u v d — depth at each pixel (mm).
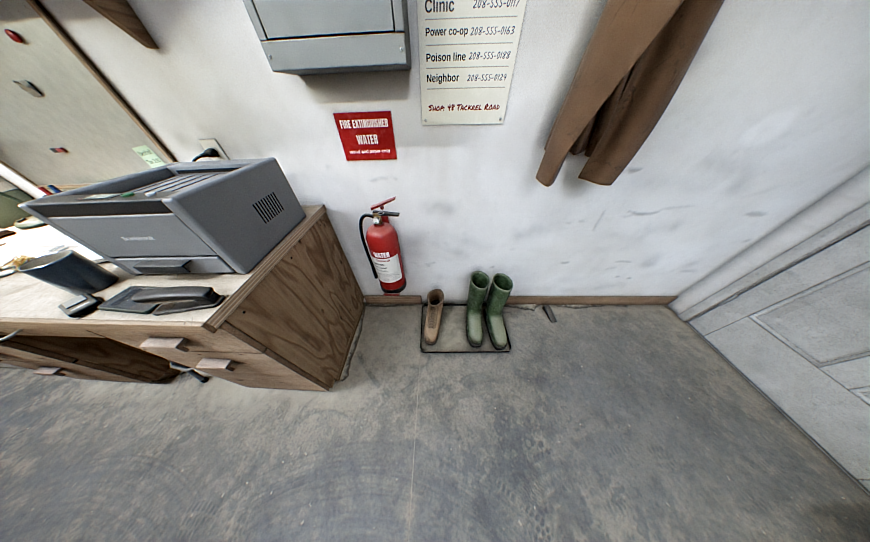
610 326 1187
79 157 697
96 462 769
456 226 902
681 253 977
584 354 1065
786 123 579
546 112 588
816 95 530
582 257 1018
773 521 617
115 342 812
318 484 722
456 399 926
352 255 1052
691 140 623
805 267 782
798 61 485
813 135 598
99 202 356
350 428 850
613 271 1088
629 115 496
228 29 478
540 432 822
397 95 569
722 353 1027
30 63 516
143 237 414
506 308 1312
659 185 734
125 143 661
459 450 788
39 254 564
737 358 972
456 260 1060
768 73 504
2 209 765
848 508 628
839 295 712
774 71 500
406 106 588
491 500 683
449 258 1051
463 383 977
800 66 491
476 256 1035
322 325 835
